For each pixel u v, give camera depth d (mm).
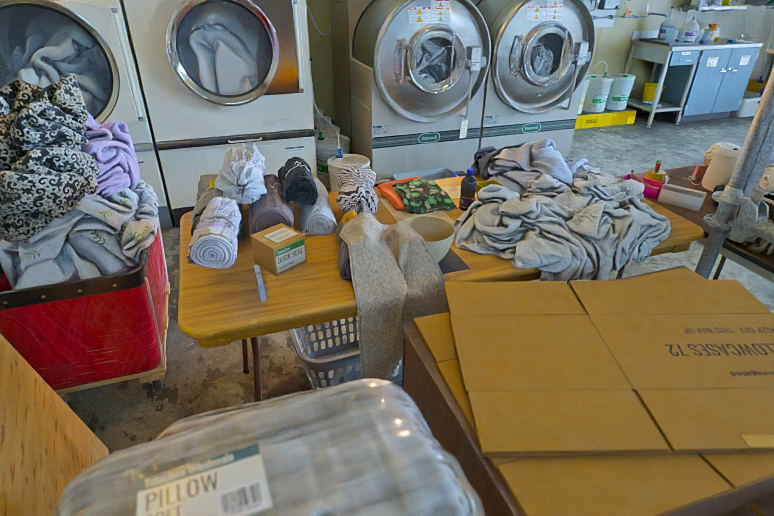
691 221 1947
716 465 820
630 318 1152
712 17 6082
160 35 2872
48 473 1352
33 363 1795
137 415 2018
